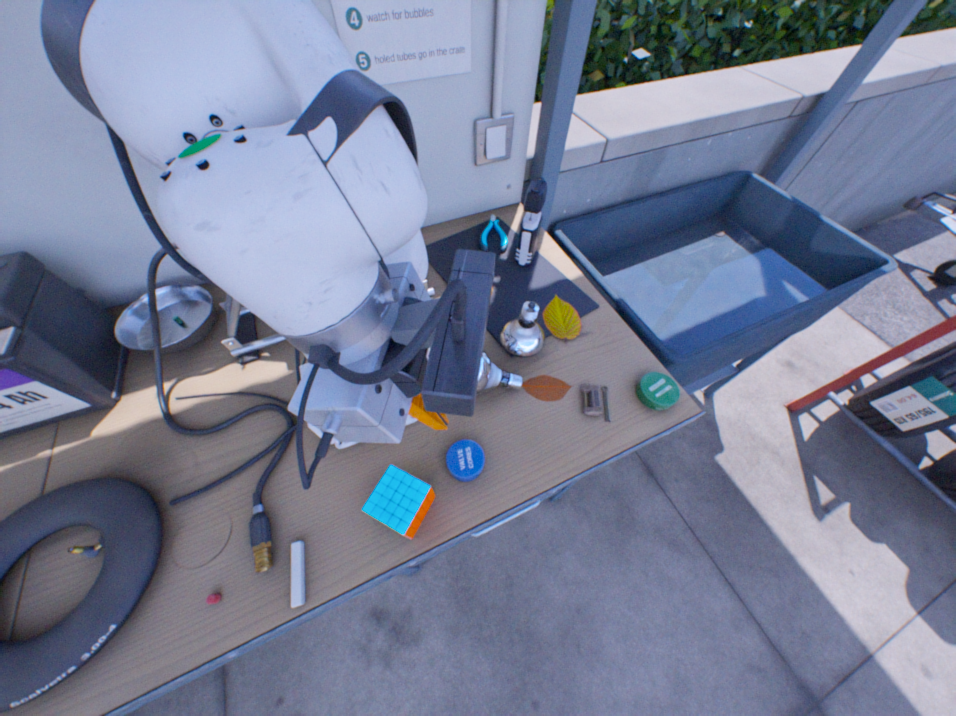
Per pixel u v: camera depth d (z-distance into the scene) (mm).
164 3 148
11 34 373
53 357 459
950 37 1389
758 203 1155
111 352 555
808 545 1248
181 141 170
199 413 528
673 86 1039
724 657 1070
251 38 159
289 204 145
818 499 1338
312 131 148
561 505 1305
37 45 386
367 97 150
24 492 461
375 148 154
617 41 1225
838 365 1691
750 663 1063
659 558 1215
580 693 1017
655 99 982
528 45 592
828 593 1169
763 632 1107
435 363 192
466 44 551
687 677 1042
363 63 516
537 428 527
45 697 353
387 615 1109
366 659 1049
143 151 172
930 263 2134
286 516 452
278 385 558
